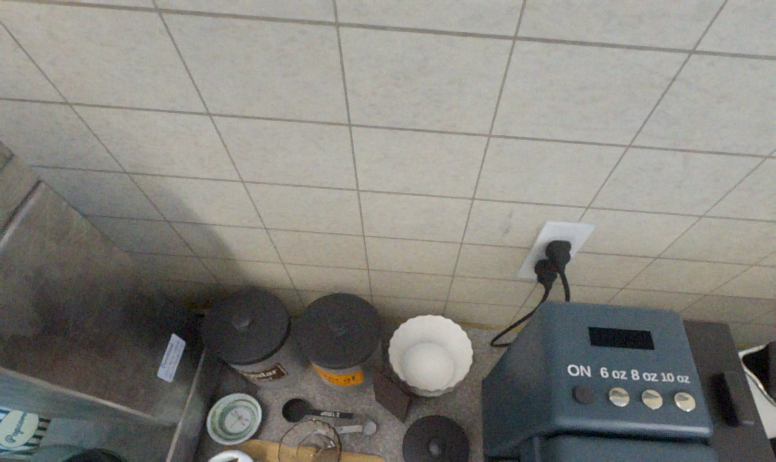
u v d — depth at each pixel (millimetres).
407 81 289
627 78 277
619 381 319
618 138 322
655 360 329
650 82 278
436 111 310
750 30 245
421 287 574
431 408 598
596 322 344
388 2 244
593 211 403
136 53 283
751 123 302
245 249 512
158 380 447
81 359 339
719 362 349
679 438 312
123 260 379
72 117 338
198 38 271
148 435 491
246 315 482
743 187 361
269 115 324
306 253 511
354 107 312
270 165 374
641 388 317
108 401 374
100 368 361
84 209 456
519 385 404
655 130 313
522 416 386
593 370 323
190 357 510
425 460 470
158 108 325
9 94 322
